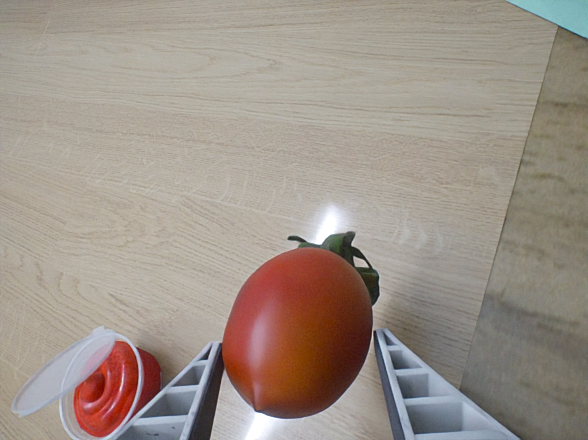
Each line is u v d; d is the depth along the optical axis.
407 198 0.263
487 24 0.285
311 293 0.154
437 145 0.268
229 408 0.260
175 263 0.317
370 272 0.197
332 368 0.149
